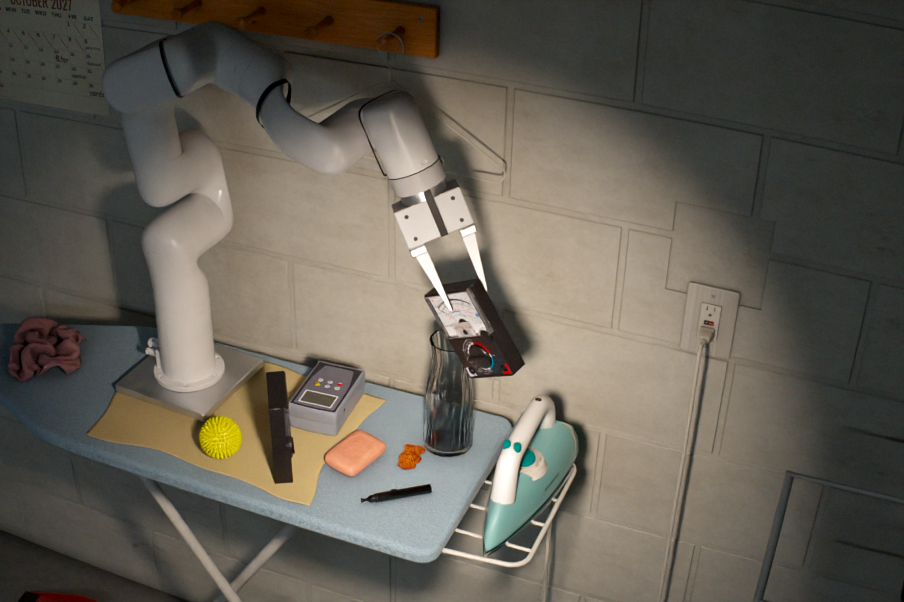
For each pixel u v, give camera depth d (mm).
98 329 2347
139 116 1931
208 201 2083
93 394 2170
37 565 3032
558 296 2125
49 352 2236
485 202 2091
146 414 2125
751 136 1852
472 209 2107
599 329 2129
